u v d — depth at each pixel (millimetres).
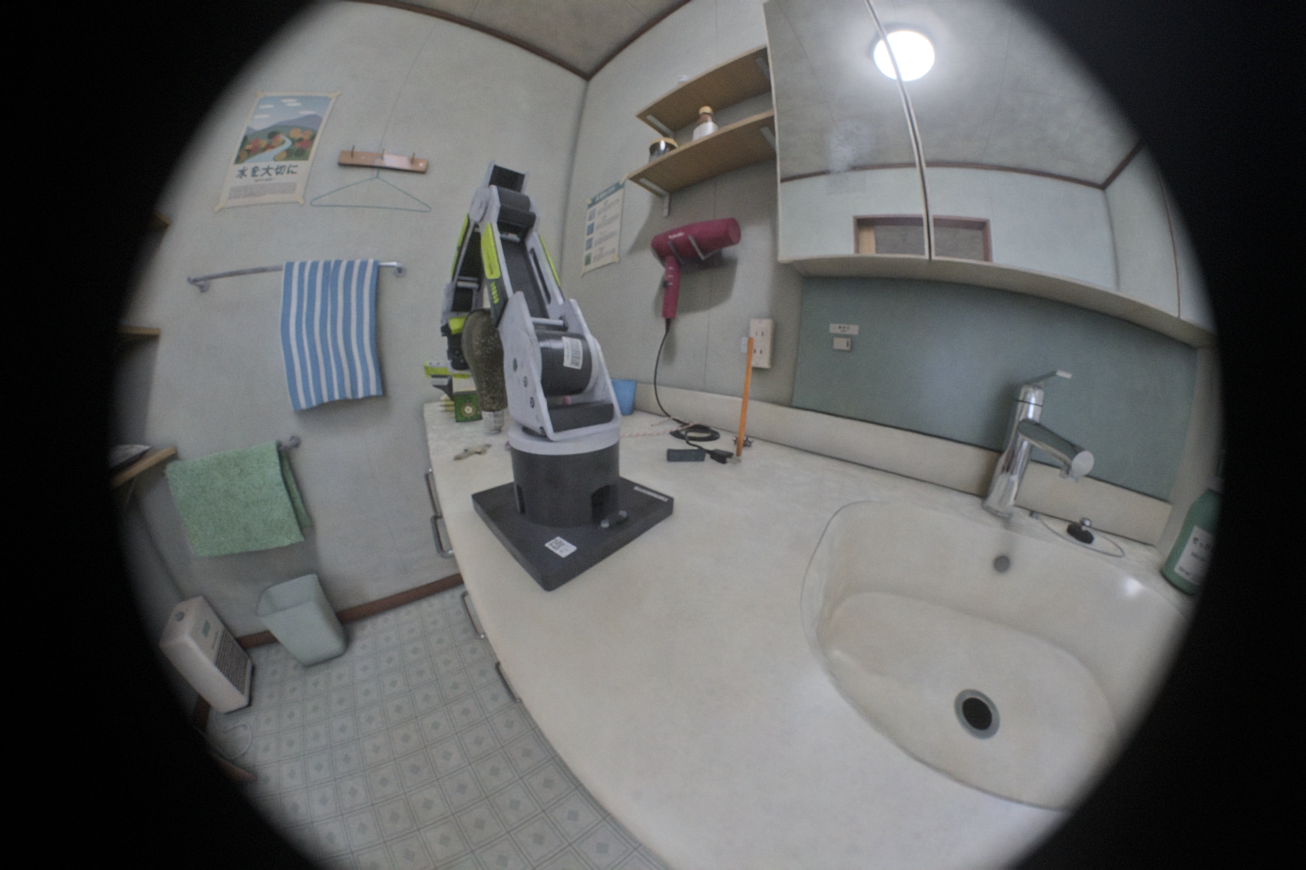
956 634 189
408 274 600
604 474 207
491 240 216
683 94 390
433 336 719
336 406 518
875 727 67
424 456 770
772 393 520
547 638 118
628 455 409
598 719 81
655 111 451
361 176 364
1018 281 173
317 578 441
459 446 386
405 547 736
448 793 224
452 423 518
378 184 416
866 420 399
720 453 397
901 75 124
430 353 725
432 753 301
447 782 249
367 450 614
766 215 450
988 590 187
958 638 184
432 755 296
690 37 390
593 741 71
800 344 456
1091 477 138
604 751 68
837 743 64
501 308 209
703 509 269
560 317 238
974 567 206
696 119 474
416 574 770
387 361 622
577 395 256
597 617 137
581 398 252
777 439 510
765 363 497
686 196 559
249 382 280
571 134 805
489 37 353
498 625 119
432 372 486
